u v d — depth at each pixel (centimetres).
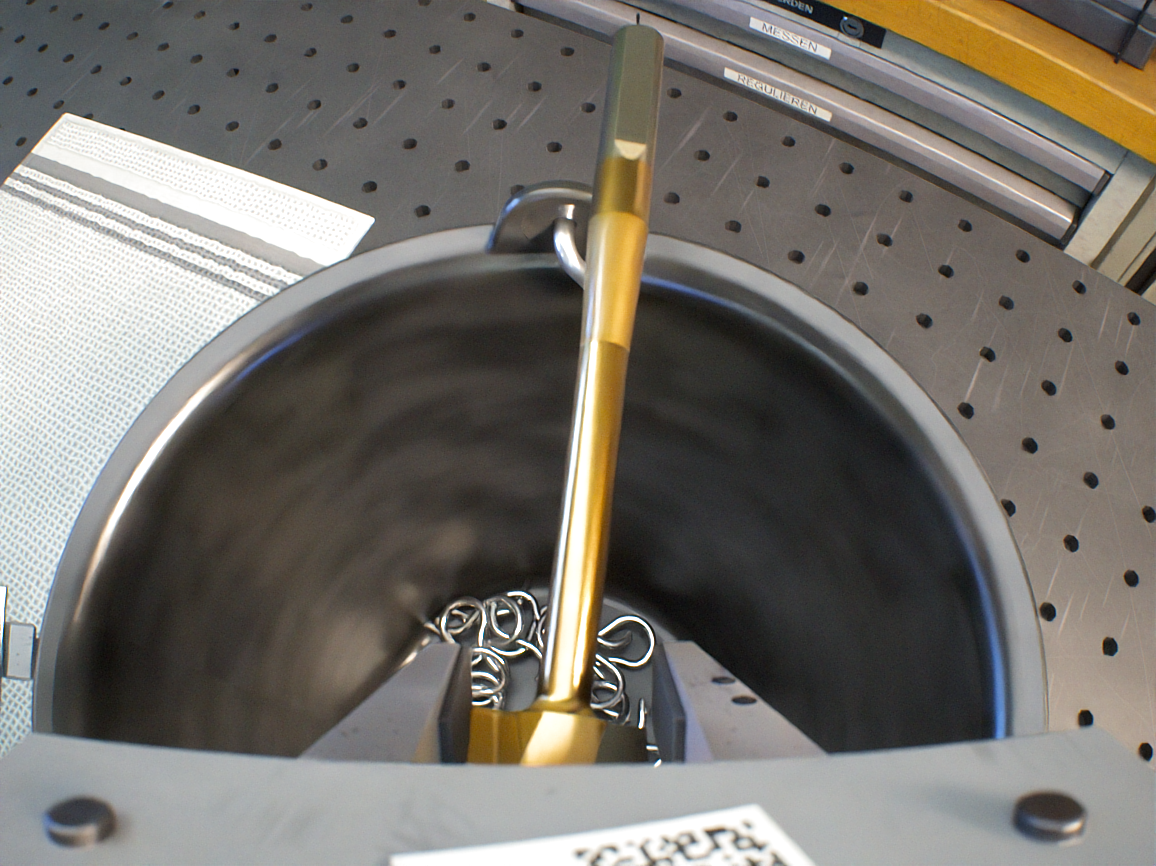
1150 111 58.8
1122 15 57.8
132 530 27.5
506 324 33.2
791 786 7.1
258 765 7.5
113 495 27.1
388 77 71.3
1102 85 59.9
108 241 64.4
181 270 62.8
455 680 14.5
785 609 38.9
